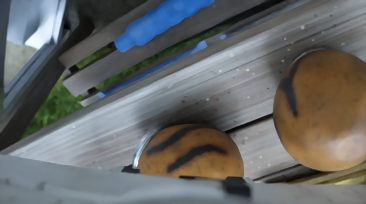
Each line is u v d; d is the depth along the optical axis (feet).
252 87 0.837
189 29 2.310
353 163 0.579
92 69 2.590
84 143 1.024
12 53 3.582
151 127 0.954
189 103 0.886
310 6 0.708
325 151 0.563
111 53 2.481
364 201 0.349
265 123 0.914
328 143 0.549
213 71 0.814
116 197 0.328
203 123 0.930
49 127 1.048
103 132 0.983
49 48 2.886
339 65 0.566
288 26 0.717
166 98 0.880
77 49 2.472
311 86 0.572
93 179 0.382
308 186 0.426
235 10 2.187
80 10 3.195
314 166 0.627
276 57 0.774
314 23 0.704
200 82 0.839
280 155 0.998
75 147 1.041
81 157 1.072
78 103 3.976
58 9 2.722
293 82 0.620
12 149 1.116
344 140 0.532
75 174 0.393
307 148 0.586
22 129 1.924
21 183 0.327
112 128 0.969
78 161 1.089
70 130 0.989
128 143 1.006
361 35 0.709
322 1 0.695
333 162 0.576
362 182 0.922
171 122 0.936
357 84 0.529
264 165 1.033
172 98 0.879
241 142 0.969
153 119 0.933
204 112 0.903
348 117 0.519
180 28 2.310
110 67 2.567
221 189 0.252
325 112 0.540
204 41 2.254
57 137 1.017
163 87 0.857
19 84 2.367
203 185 0.253
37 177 0.353
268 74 0.808
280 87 0.666
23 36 2.511
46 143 1.042
